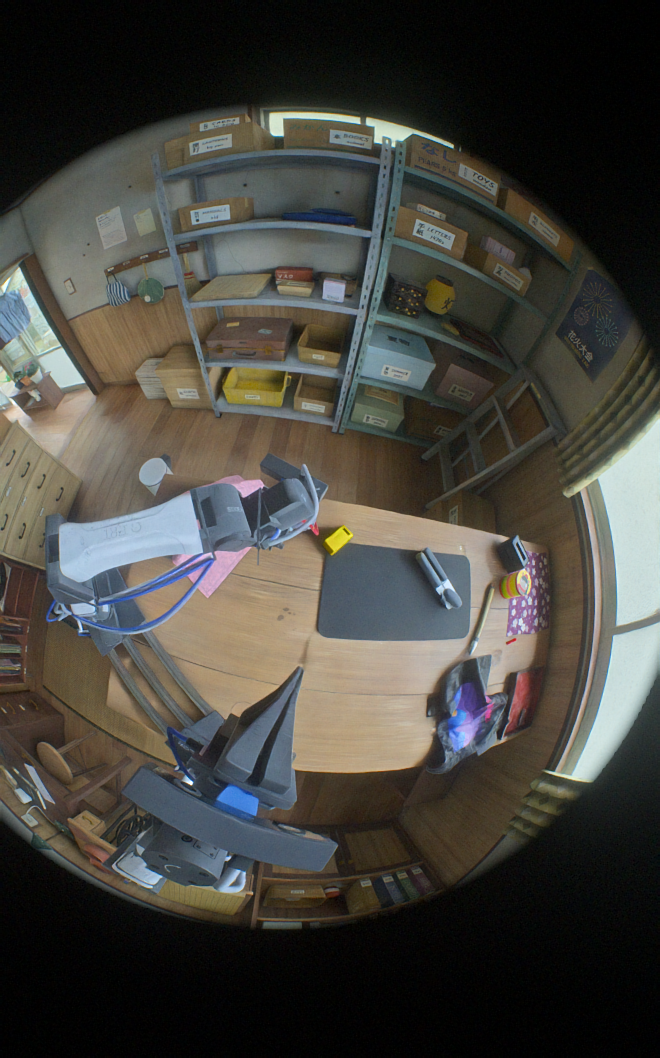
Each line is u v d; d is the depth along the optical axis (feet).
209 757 0.434
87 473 5.278
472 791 1.284
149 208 1.610
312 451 5.283
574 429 1.420
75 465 5.403
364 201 1.518
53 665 3.506
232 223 1.738
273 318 4.044
